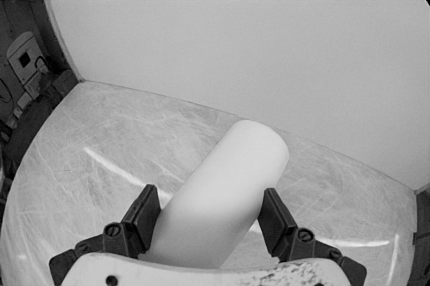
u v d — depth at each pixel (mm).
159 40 261
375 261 148
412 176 204
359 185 277
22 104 1387
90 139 323
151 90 407
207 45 246
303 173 299
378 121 197
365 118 214
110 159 298
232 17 187
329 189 276
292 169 304
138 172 288
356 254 180
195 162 306
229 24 199
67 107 391
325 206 256
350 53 146
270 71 246
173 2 184
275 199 86
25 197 197
